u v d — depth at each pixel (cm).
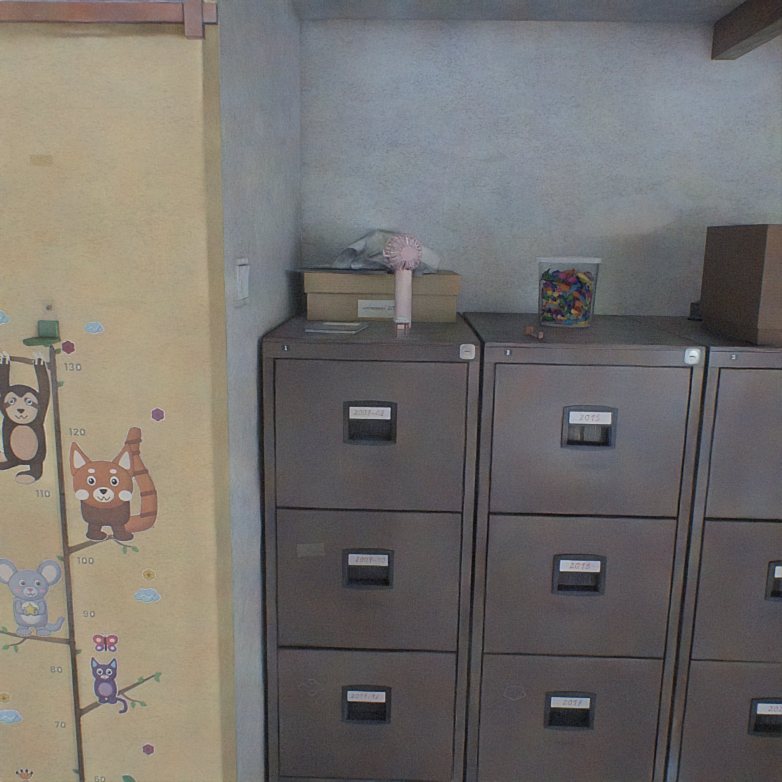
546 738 160.3
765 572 151.4
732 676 156.3
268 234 157.6
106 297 112.6
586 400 146.1
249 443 143.0
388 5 182.4
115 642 123.4
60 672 124.8
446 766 162.1
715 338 155.5
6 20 99.3
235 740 137.4
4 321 113.6
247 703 146.5
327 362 145.9
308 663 158.3
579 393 145.9
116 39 105.5
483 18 191.7
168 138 107.9
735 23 179.2
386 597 155.2
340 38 195.2
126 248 111.1
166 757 127.4
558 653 156.3
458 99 197.3
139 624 122.8
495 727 160.1
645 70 194.7
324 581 154.8
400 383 146.3
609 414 146.0
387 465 149.6
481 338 150.9
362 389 146.8
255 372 147.2
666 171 199.4
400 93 197.4
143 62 106.0
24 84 107.0
